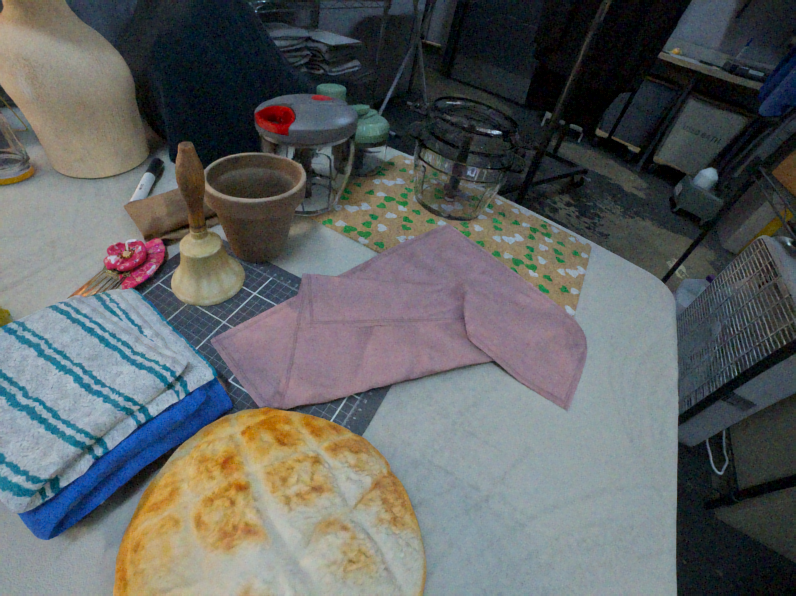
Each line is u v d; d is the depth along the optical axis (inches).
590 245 24.40
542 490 12.81
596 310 20.11
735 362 38.06
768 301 35.59
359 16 86.87
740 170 95.02
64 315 11.55
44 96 16.35
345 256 19.15
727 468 44.41
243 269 16.94
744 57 109.51
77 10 24.85
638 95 113.30
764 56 107.60
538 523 11.98
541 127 133.15
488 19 132.78
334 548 8.53
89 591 8.59
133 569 7.94
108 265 14.89
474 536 11.41
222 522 8.27
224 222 15.60
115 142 19.45
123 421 9.92
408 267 19.21
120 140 19.64
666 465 14.27
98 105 17.63
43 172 19.57
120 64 18.17
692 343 48.59
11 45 15.44
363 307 16.76
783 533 39.38
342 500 9.62
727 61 105.86
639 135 120.73
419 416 14.02
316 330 15.52
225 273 15.57
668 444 14.99
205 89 19.99
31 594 8.39
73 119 17.44
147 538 8.21
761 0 102.40
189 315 14.89
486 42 138.33
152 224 17.05
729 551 40.66
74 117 17.39
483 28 135.57
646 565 11.47
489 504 12.20
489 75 145.79
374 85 77.90
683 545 40.22
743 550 41.06
